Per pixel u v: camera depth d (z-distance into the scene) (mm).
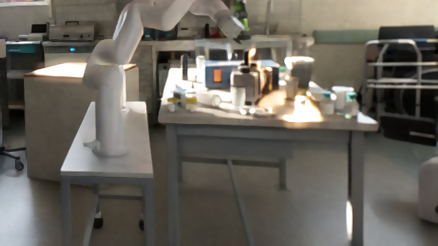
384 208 2890
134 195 2632
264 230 2629
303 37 4540
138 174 1486
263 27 5048
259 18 5069
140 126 2059
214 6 1981
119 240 2552
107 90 1645
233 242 2505
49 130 3417
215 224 2708
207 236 2573
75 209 2957
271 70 2418
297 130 1841
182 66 2817
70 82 3296
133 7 1737
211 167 3641
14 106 5470
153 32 4898
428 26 4510
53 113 3387
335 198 3036
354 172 1797
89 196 3151
